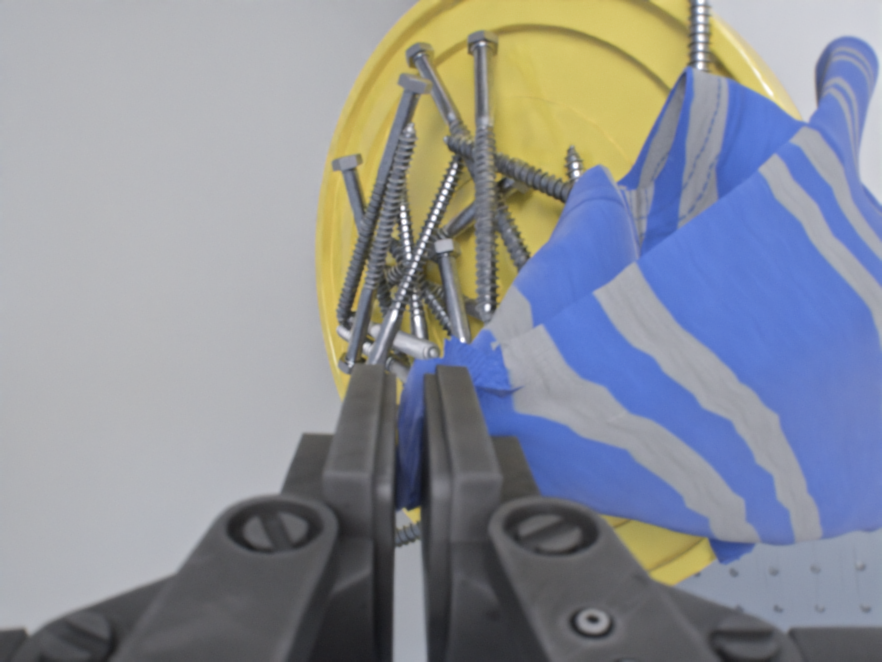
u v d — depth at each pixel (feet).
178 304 1.637
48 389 1.331
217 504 1.566
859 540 1.524
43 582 1.187
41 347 1.342
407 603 1.869
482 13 0.860
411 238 0.940
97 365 1.439
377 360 0.910
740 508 0.465
